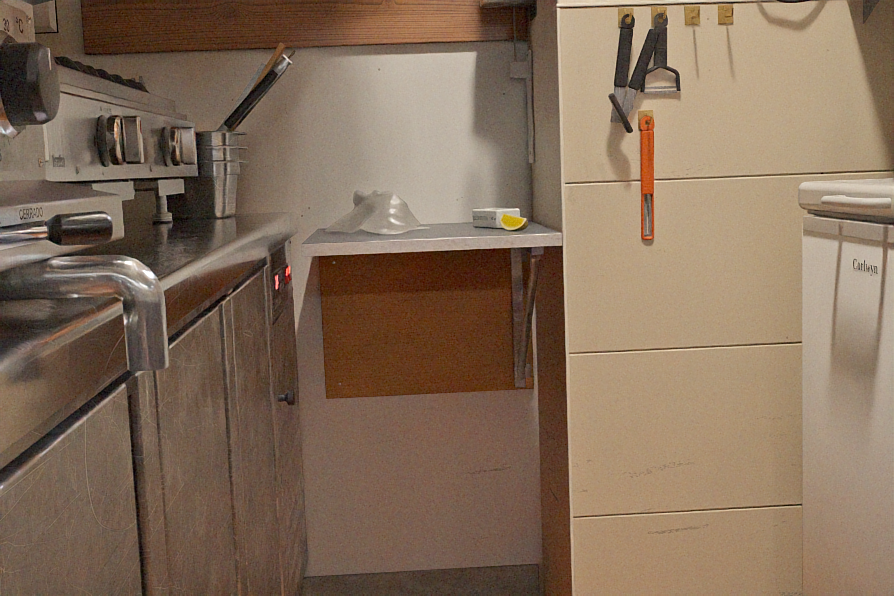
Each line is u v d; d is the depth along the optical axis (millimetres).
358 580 2362
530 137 2235
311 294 2294
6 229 579
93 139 1216
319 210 2274
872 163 1882
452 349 2310
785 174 1877
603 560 1939
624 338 1894
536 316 2315
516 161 2284
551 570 2259
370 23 2221
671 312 1893
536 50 2136
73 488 652
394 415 2333
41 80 671
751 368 1913
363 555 2365
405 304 2294
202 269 1044
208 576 1089
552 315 2082
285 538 1819
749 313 1901
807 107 1865
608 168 1859
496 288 2300
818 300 1678
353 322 2292
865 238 1499
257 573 1453
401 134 2265
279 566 1713
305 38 2218
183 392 1003
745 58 1849
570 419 1904
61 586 621
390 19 2222
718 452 1927
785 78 1857
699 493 1934
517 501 2370
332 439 2332
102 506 714
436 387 2318
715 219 1879
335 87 2247
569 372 1895
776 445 1932
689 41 1841
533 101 2212
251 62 2232
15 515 552
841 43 1855
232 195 2006
